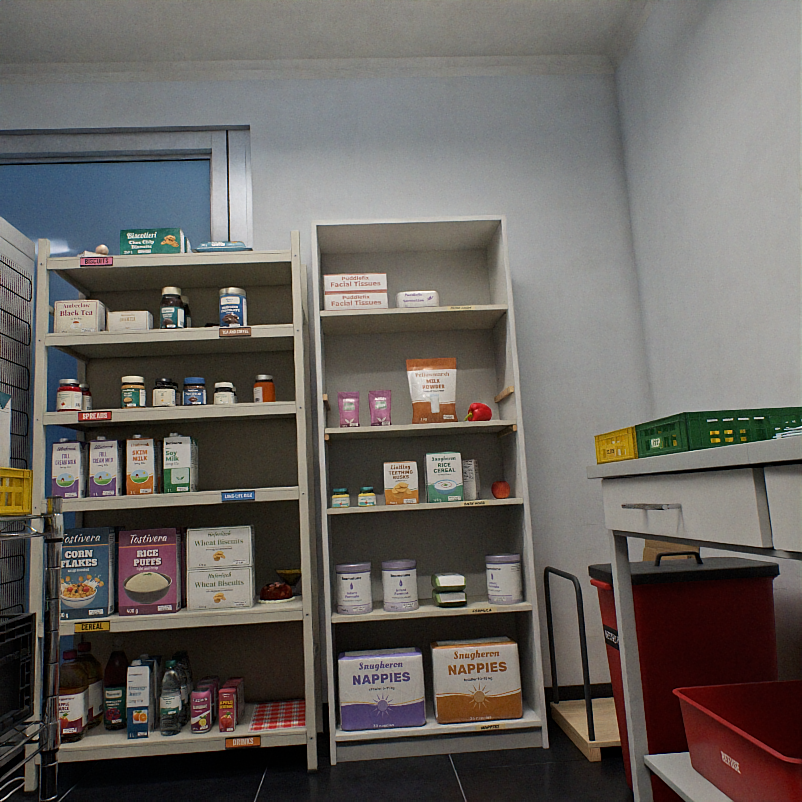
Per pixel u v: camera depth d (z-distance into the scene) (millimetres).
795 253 1865
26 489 1131
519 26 2783
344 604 2350
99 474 2315
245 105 2929
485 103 2989
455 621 2616
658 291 2707
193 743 2170
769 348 2001
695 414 1281
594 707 2493
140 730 2201
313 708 2202
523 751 2262
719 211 2237
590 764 2127
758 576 1847
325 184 2894
